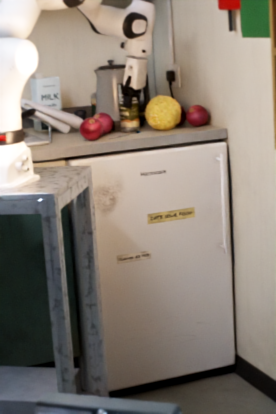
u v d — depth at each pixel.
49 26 3.343
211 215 3.033
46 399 1.235
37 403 1.235
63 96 3.413
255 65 2.779
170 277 3.019
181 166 2.959
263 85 2.751
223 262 3.084
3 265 2.840
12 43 2.322
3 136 2.375
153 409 1.184
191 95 3.246
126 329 2.993
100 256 2.911
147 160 2.911
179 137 2.957
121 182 2.891
